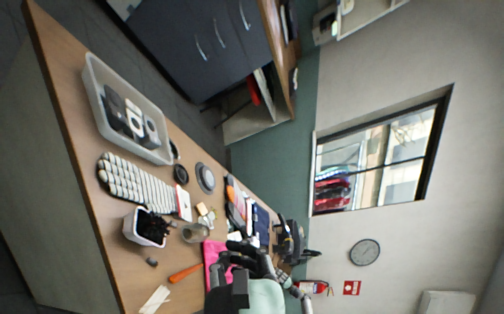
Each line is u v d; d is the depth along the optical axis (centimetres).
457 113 121.3
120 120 33.6
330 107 149.0
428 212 142.9
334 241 179.6
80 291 51.0
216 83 127.3
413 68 123.6
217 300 15.2
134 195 39.2
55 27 27.8
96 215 34.9
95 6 89.4
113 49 97.8
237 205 77.6
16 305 76.2
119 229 38.9
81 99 31.3
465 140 123.4
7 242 67.4
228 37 101.9
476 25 108.0
